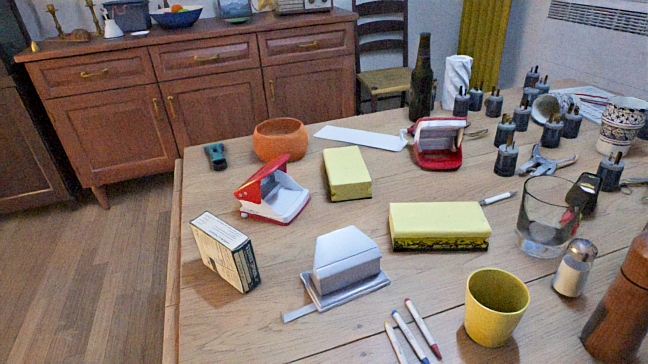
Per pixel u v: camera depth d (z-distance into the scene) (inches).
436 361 17.15
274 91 77.53
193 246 25.02
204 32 67.44
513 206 26.69
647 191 27.23
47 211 82.07
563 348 17.25
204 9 82.43
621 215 25.10
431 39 103.27
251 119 79.20
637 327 15.01
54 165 73.70
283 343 18.42
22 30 71.98
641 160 30.97
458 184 29.51
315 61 77.07
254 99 77.05
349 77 81.18
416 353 17.55
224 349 18.31
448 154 33.44
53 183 75.32
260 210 26.75
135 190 87.54
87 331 54.35
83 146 71.35
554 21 76.74
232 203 29.08
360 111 99.98
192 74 70.86
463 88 40.87
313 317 19.64
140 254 68.27
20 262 68.07
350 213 27.13
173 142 76.21
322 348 18.07
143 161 76.33
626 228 23.97
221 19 79.16
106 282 62.67
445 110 42.50
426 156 33.65
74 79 65.09
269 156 33.23
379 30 95.10
